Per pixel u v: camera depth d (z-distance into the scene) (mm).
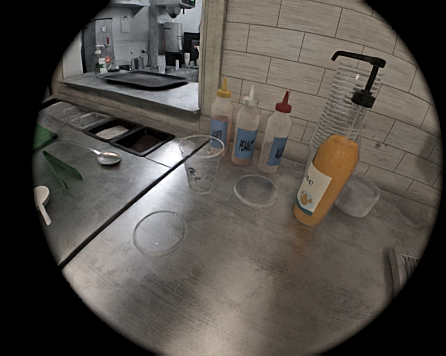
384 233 393
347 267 317
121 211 378
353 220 420
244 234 356
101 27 1236
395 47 358
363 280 296
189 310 237
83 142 561
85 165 470
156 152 568
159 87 801
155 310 229
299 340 216
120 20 1762
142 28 2084
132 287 248
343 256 337
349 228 398
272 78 515
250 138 495
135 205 376
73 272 240
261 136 621
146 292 246
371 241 372
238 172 520
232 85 570
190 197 418
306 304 260
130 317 213
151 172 486
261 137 623
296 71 482
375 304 257
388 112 439
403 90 398
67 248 278
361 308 253
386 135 469
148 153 576
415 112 408
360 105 258
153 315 223
